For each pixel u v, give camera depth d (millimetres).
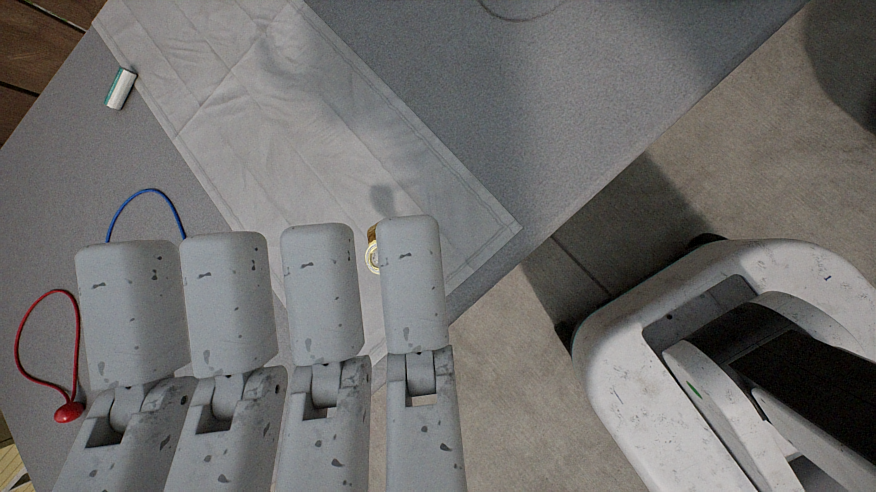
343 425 56
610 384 545
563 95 242
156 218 331
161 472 56
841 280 480
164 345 60
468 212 253
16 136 397
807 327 391
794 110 823
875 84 786
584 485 881
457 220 255
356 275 67
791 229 809
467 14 265
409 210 265
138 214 338
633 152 230
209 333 57
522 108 249
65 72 382
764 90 842
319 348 59
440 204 259
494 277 247
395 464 53
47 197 375
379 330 264
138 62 352
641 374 535
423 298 61
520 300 954
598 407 550
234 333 58
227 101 318
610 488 866
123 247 57
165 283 62
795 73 828
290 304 59
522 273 958
